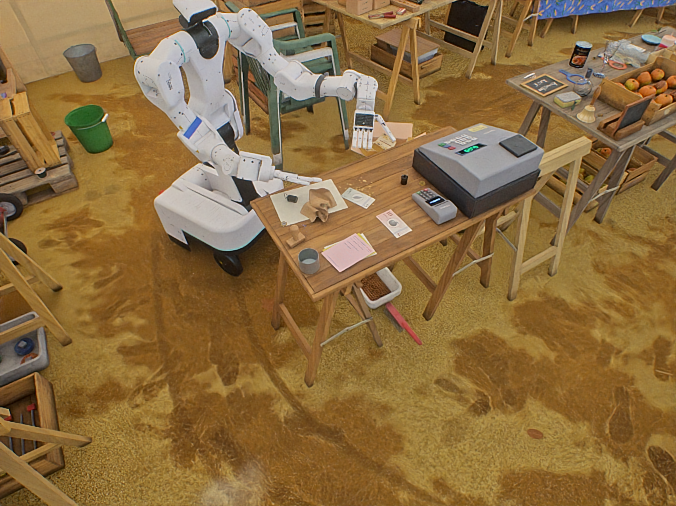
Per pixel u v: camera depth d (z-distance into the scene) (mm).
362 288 2225
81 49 3797
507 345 2021
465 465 1680
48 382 1890
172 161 3006
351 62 3745
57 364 1995
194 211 2119
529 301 2181
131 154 3074
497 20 3494
